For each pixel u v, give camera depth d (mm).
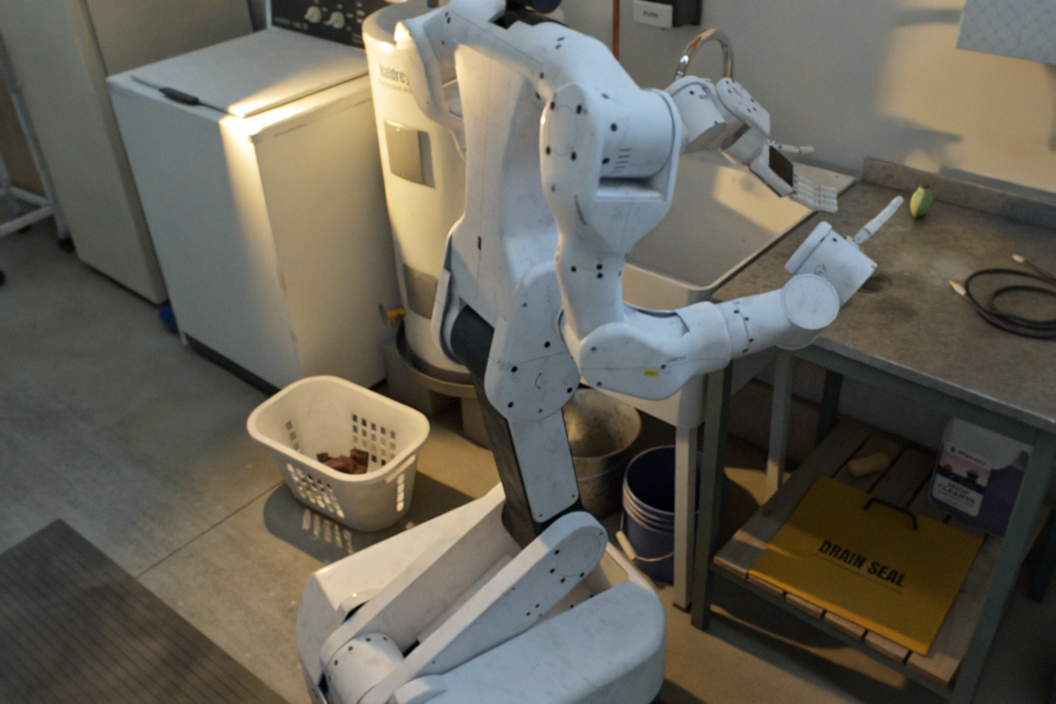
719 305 1291
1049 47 1653
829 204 1651
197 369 3121
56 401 3010
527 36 1206
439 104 1452
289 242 2518
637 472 2344
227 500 2605
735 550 2046
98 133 3059
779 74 2163
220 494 2626
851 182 2058
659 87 2392
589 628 1729
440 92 1441
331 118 2482
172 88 2539
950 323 1599
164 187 2754
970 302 1637
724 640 2159
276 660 2166
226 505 2589
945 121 1968
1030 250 1784
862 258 1307
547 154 1139
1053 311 1615
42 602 2328
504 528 1814
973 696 1741
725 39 2023
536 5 1205
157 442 2822
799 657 2114
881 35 1974
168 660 2172
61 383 3089
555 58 1152
